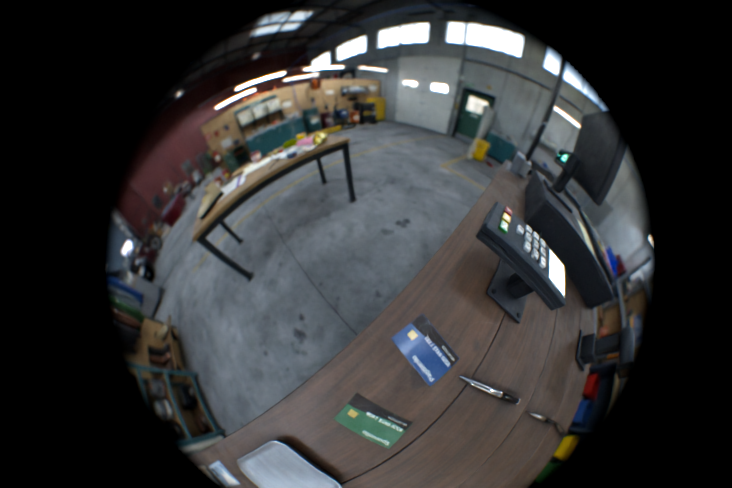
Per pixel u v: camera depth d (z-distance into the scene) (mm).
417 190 1871
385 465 75
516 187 409
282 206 1735
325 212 1632
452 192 1906
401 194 1808
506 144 2547
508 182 419
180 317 800
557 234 202
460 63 1414
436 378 143
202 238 591
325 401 127
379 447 94
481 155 2697
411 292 202
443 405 124
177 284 1035
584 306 156
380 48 1902
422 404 127
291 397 123
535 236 134
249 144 2360
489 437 80
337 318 1067
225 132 1691
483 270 219
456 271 218
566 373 92
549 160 1919
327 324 1041
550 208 191
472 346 161
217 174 3667
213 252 723
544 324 161
